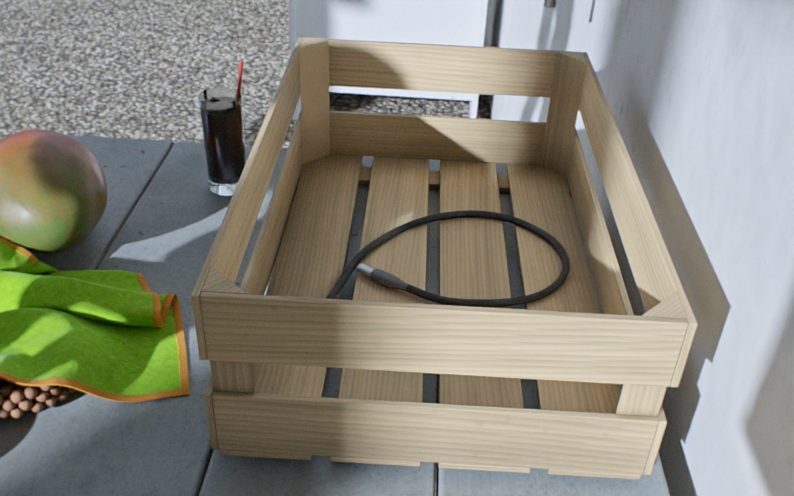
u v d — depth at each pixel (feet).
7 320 2.024
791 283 1.476
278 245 2.467
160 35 11.003
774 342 1.530
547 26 4.999
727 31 1.886
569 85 2.734
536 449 1.761
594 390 2.005
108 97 9.312
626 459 1.767
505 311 1.562
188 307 2.281
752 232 1.667
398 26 8.406
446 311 1.561
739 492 1.646
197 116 8.992
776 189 1.566
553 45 4.677
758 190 1.650
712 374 1.838
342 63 2.776
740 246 1.725
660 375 1.628
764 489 1.532
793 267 1.472
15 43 10.566
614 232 2.875
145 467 1.812
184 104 9.234
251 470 1.816
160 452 1.848
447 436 1.750
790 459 1.435
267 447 1.793
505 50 2.726
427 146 2.937
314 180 2.808
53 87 9.481
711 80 1.973
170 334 2.174
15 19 11.300
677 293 1.632
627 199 2.051
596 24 3.450
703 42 2.051
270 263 2.343
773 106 1.605
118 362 2.048
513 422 1.719
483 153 2.944
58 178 2.283
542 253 2.492
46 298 2.102
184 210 2.699
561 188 2.827
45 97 9.248
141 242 2.536
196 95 9.448
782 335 1.499
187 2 12.179
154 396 1.985
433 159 3.061
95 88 9.502
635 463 1.772
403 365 1.642
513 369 1.636
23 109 8.971
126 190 2.790
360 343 1.614
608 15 3.219
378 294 2.291
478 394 1.979
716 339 1.828
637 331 1.568
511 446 1.759
